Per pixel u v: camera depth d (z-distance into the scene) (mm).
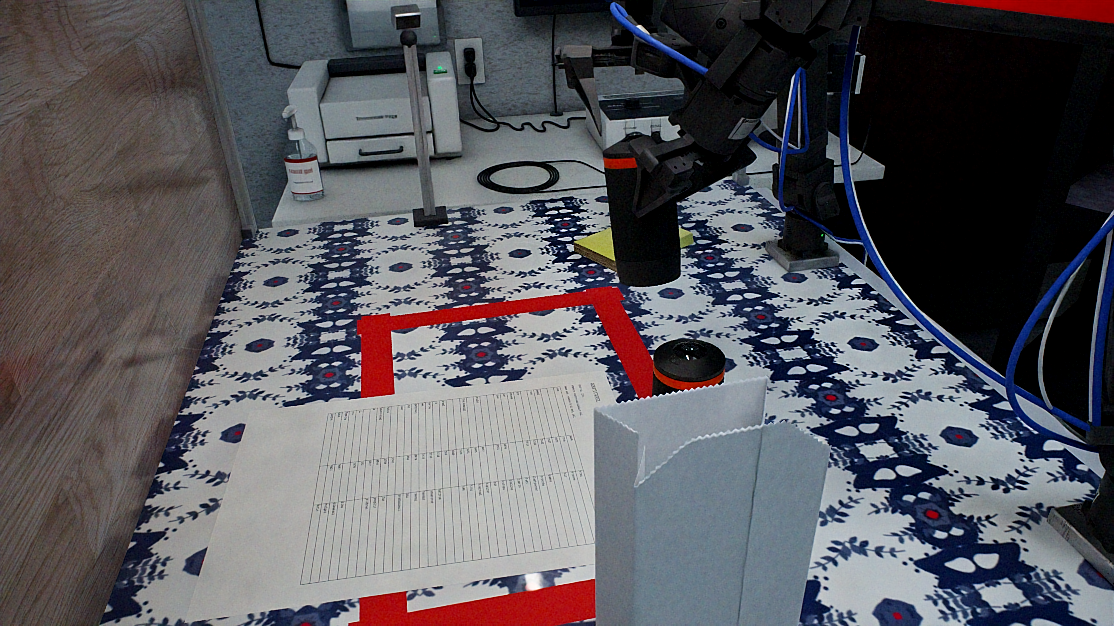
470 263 1224
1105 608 629
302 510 758
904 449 805
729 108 635
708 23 604
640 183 702
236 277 1209
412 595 664
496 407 892
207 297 1083
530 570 683
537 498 761
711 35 607
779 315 1051
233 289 1174
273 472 808
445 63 1821
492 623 636
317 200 1604
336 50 1960
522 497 763
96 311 720
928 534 704
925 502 738
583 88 790
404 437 850
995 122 2125
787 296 1096
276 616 650
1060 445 802
